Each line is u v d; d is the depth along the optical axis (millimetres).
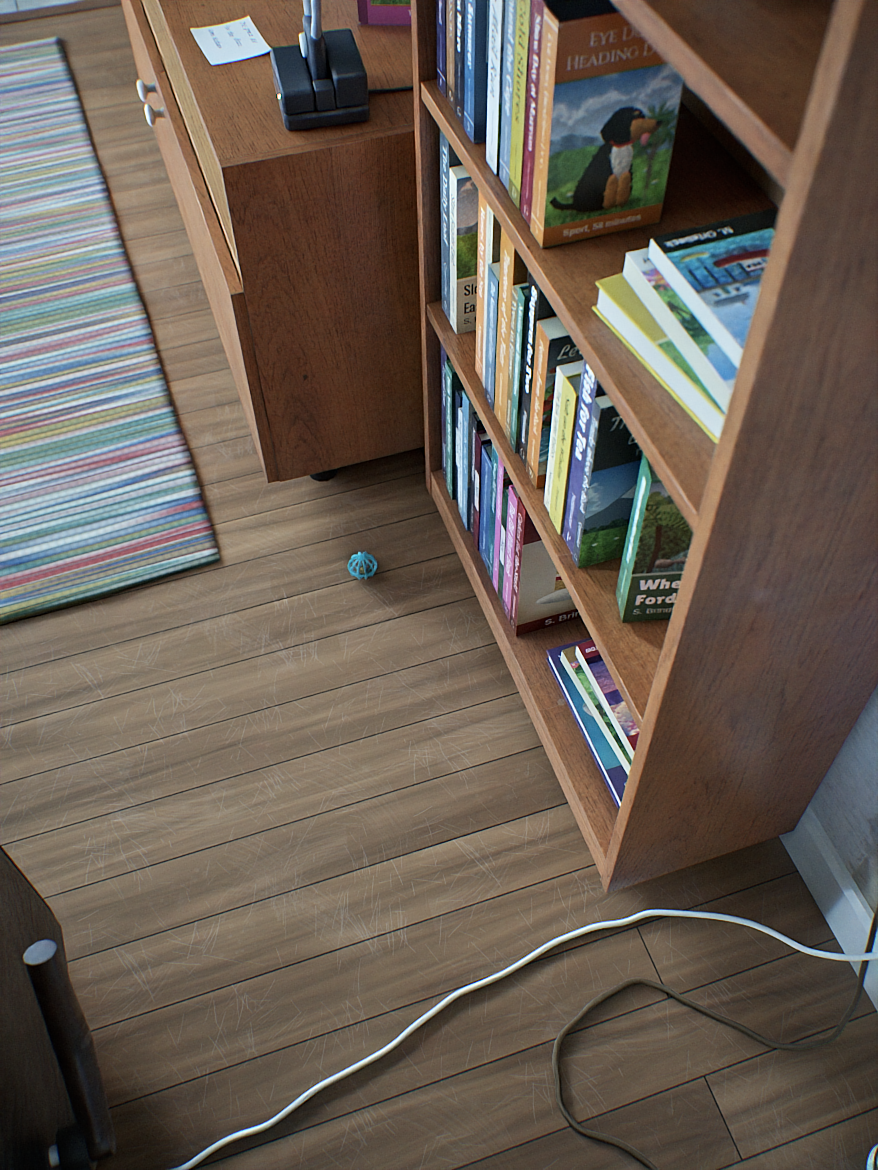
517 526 1245
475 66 978
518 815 1348
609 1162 1111
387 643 1509
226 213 1443
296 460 1605
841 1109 1138
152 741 1420
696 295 795
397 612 1541
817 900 1269
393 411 1593
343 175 1275
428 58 1096
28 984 979
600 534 1044
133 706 1453
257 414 1515
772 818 1217
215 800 1367
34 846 1333
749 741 1026
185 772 1391
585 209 918
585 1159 1113
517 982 1223
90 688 1471
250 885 1298
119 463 1721
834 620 889
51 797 1373
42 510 1663
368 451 1639
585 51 807
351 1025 1198
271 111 1291
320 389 1515
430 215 1238
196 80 1338
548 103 840
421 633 1518
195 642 1515
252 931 1264
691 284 800
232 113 1289
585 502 1003
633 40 813
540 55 835
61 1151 896
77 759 1405
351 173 1277
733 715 969
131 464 1719
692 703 923
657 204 938
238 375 1624
